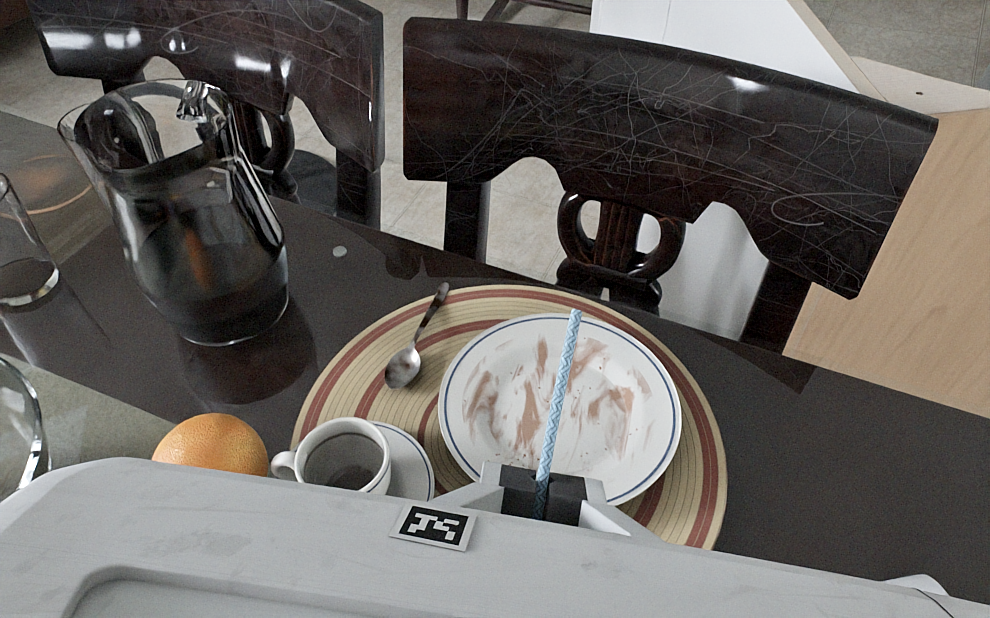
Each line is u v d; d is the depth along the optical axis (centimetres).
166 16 87.2
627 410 59.4
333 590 12.0
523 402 60.1
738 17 93.7
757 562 15.0
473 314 67.5
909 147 59.0
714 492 55.3
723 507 54.5
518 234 187.1
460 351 62.1
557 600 12.6
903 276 81.0
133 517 13.4
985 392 99.4
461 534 14.2
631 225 77.2
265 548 12.9
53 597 11.1
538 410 59.5
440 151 77.6
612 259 80.7
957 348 91.7
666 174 72.6
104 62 92.4
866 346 89.8
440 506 15.3
